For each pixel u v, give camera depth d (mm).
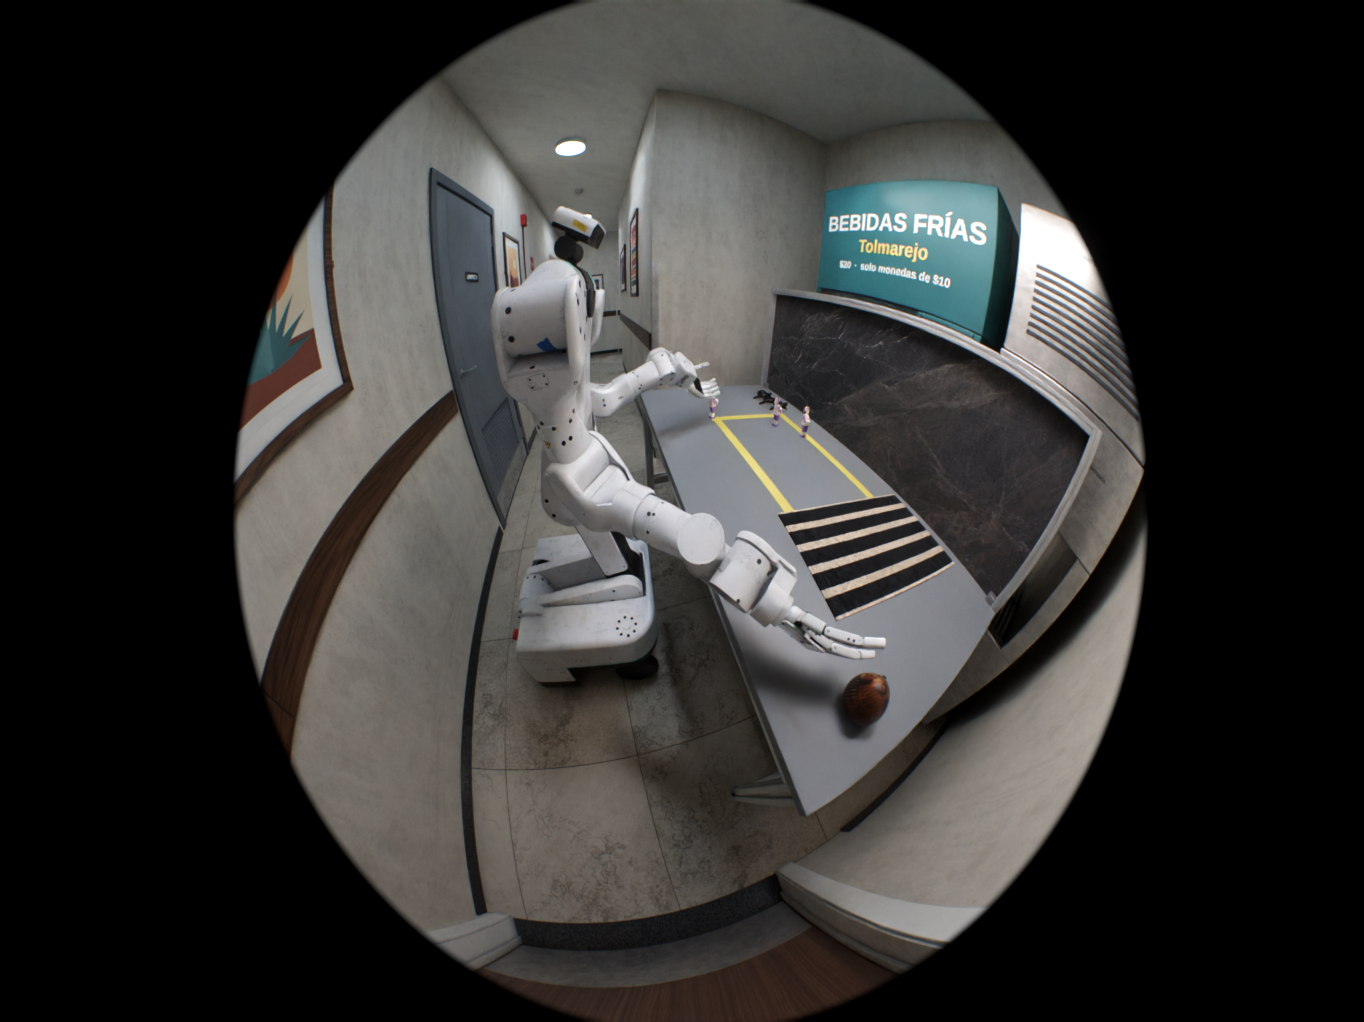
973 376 477
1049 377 256
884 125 539
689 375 931
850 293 903
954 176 410
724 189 1270
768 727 378
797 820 645
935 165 467
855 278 838
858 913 146
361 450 448
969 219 283
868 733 337
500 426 1806
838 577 590
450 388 1049
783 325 1353
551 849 517
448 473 1042
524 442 2356
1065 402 192
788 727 367
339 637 274
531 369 337
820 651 358
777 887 456
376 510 514
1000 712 395
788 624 369
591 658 858
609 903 403
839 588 567
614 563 898
